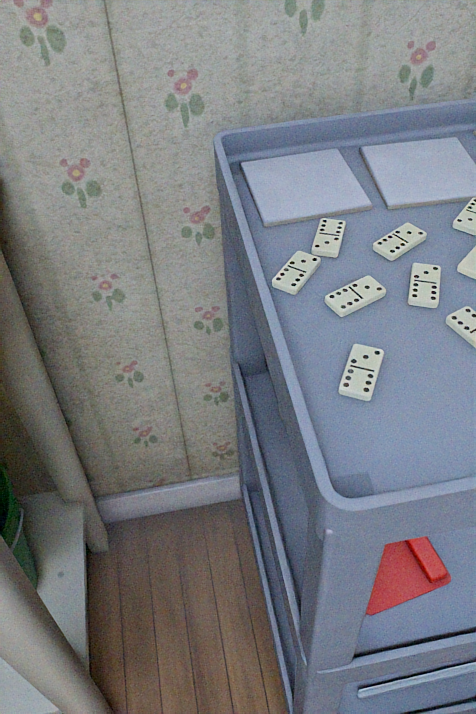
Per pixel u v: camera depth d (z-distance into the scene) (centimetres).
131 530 126.6
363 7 65.1
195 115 70.3
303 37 66.2
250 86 69.0
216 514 128.2
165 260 84.1
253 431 79.9
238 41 65.3
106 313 89.0
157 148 72.4
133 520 128.1
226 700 105.5
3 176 71.4
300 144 69.2
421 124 70.1
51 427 92.8
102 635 113.3
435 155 66.5
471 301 52.9
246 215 62.0
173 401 105.6
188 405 107.1
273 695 105.7
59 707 83.2
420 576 69.6
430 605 67.7
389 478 42.1
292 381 44.1
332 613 50.2
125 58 64.5
